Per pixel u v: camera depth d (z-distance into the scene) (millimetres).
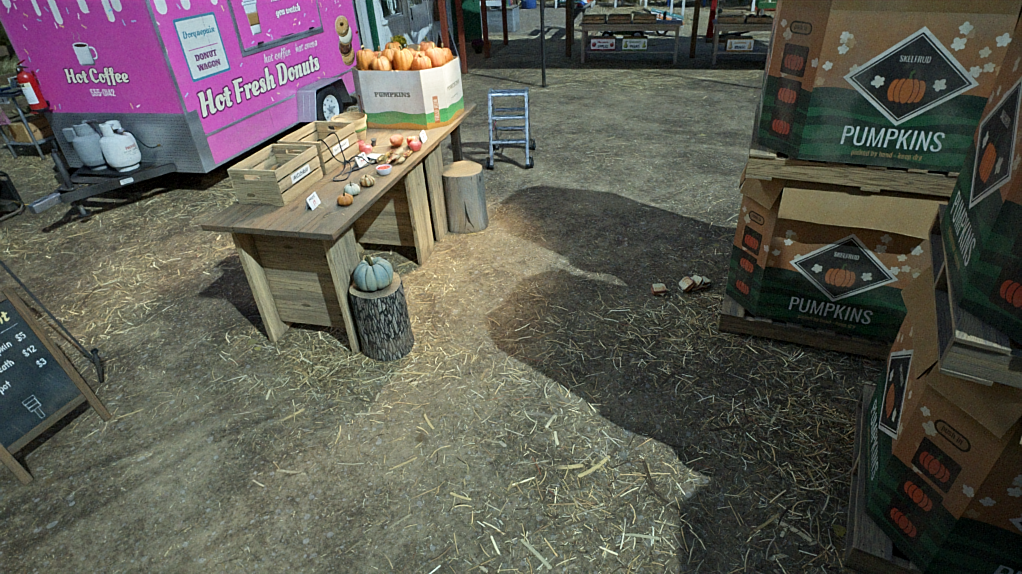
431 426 2931
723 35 12189
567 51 11169
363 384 3227
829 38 2493
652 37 12890
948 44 2346
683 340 3451
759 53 9870
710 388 3085
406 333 3399
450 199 4652
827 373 3144
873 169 2721
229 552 2353
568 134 6986
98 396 3218
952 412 1783
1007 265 1515
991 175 1641
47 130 7228
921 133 2556
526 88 5919
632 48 10392
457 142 4900
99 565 2313
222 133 5758
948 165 2587
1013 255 1495
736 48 9989
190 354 3525
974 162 1849
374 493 2588
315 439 2877
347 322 3342
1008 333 1550
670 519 2412
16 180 6491
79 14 4938
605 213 5020
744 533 2339
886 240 2864
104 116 5490
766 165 2907
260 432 2937
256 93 6194
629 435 2825
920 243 2802
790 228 3038
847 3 2400
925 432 1893
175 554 2351
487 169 6066
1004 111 1657
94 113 5499
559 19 16082
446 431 2897
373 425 2952
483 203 4749
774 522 2375
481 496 2553
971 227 1722
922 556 1997
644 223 4822
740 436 2787
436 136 4224
